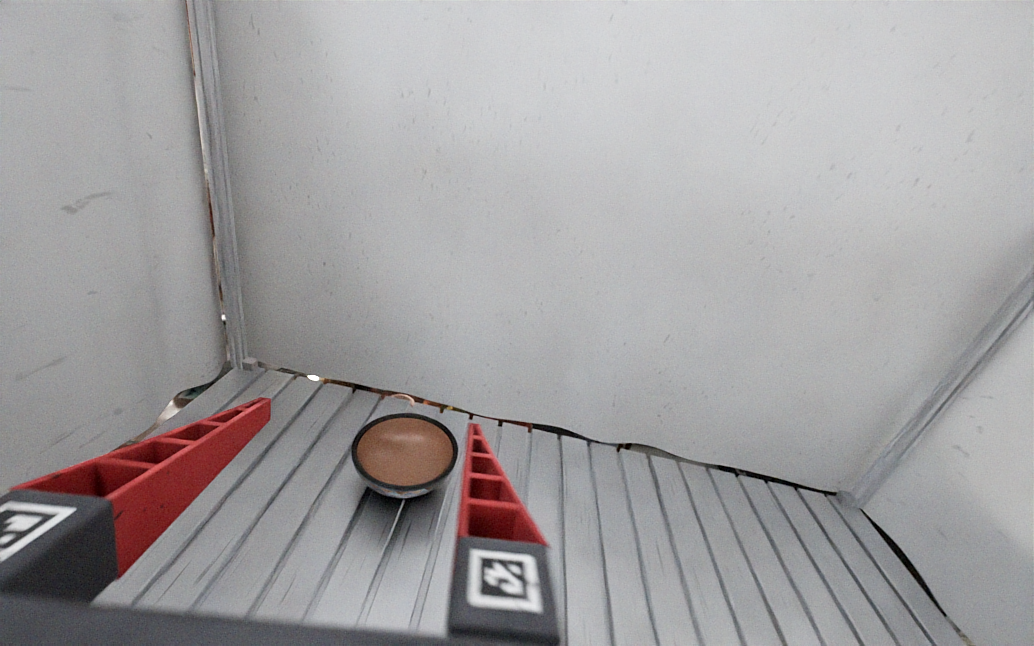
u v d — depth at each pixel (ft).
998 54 1.585
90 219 1.549
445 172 2.001
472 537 0.314
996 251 1.892
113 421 1.844
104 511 0.294
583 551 1.881
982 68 1.607
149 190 1.811
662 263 2.061
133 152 1.693
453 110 1.879
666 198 1.947
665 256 2.044
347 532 1.789
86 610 0.201
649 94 1.773
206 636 0.197
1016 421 1.890
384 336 2.428
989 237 1.873
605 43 1.694
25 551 0.249
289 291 2.364
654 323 2.195
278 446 2.067
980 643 1.831
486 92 1.836
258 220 2.210
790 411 2.371
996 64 1.599
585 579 1.767
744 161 1.835
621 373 2.347
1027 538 1.737
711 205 1.919
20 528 0.263
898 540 2.283
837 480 2.525
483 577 0.279
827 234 1.930
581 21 1.673
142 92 1.675
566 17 1.675
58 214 1.459
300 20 1.777
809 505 2.427
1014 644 1.736
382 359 2.501
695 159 1.854
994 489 1.910
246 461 1.956
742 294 2.125
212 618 0.208
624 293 2.174
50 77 1.339
